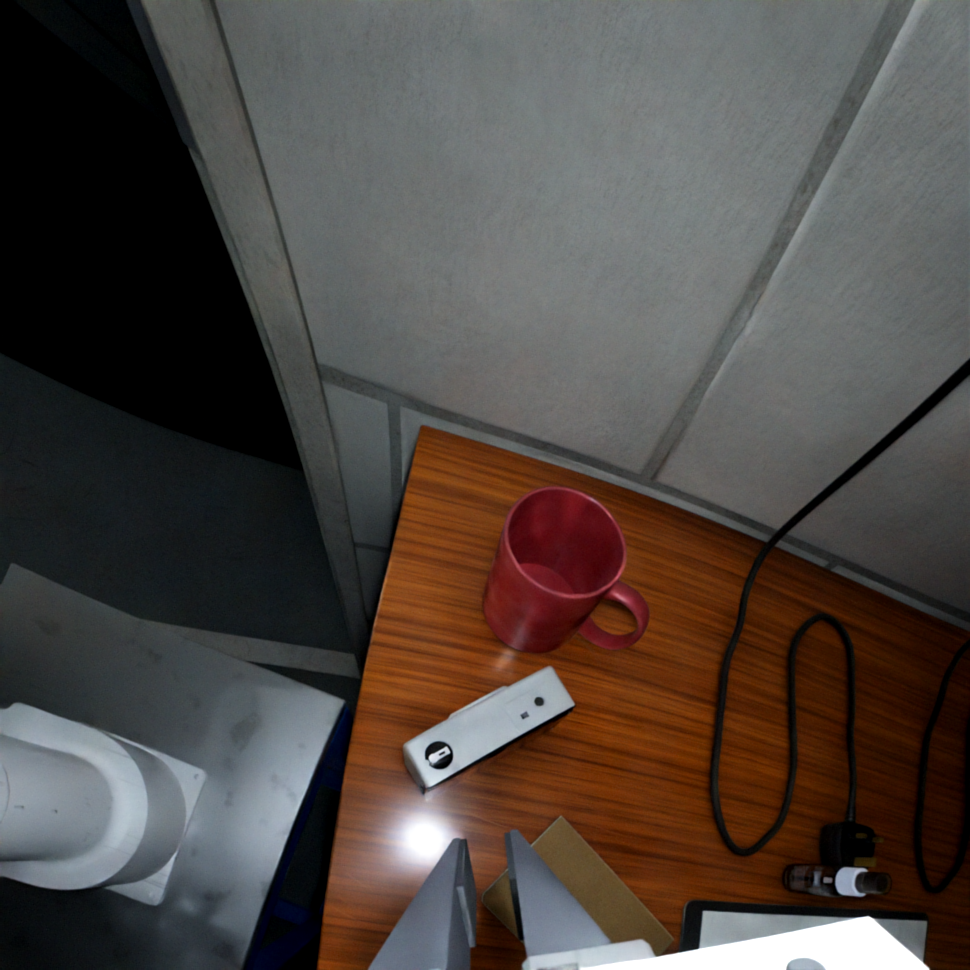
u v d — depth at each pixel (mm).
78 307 1044
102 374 1050
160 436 1078
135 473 1068
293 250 285
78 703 390
